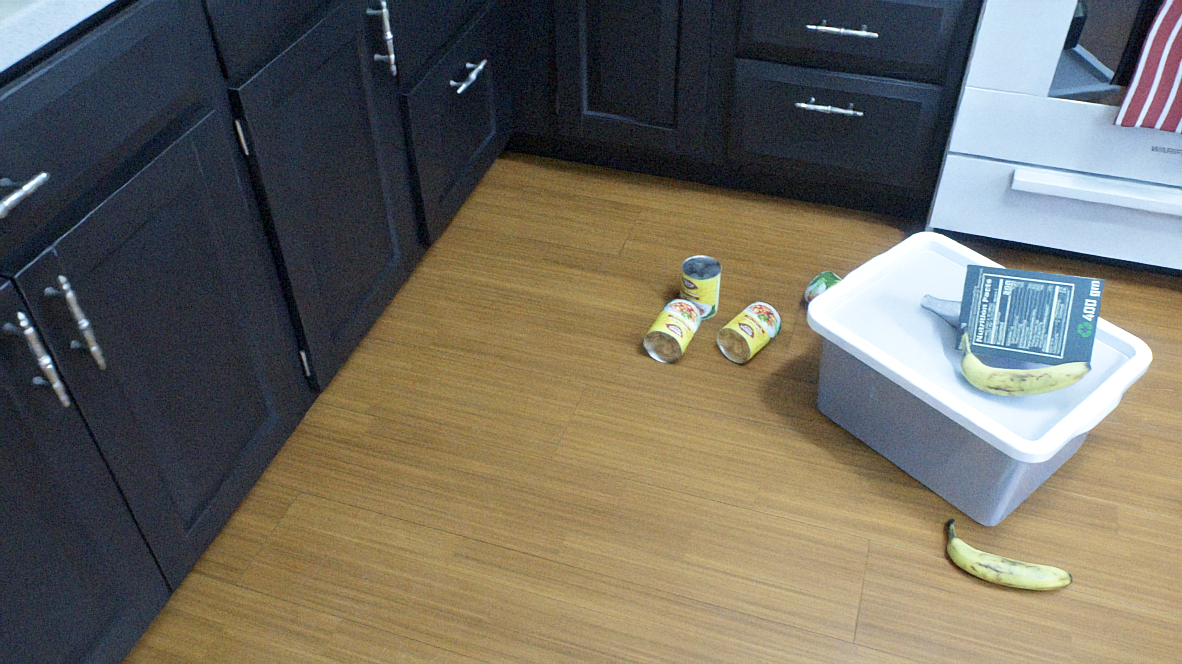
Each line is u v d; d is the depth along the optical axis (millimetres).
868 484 1679
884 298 1717
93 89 1067
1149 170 1847
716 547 1590
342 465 1729
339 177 1588
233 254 1361
